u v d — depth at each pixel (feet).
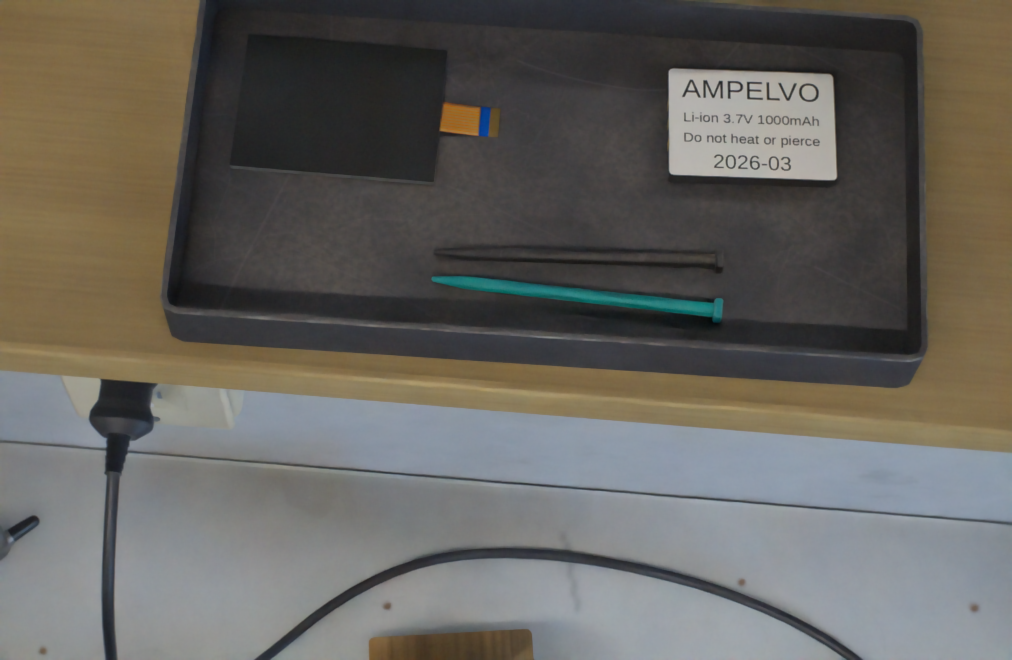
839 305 2.097
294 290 2.085
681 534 3.555
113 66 2.184
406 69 2.176
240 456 3.573
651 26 2.189
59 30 2.198
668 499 3.578
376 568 3.516
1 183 2.129
